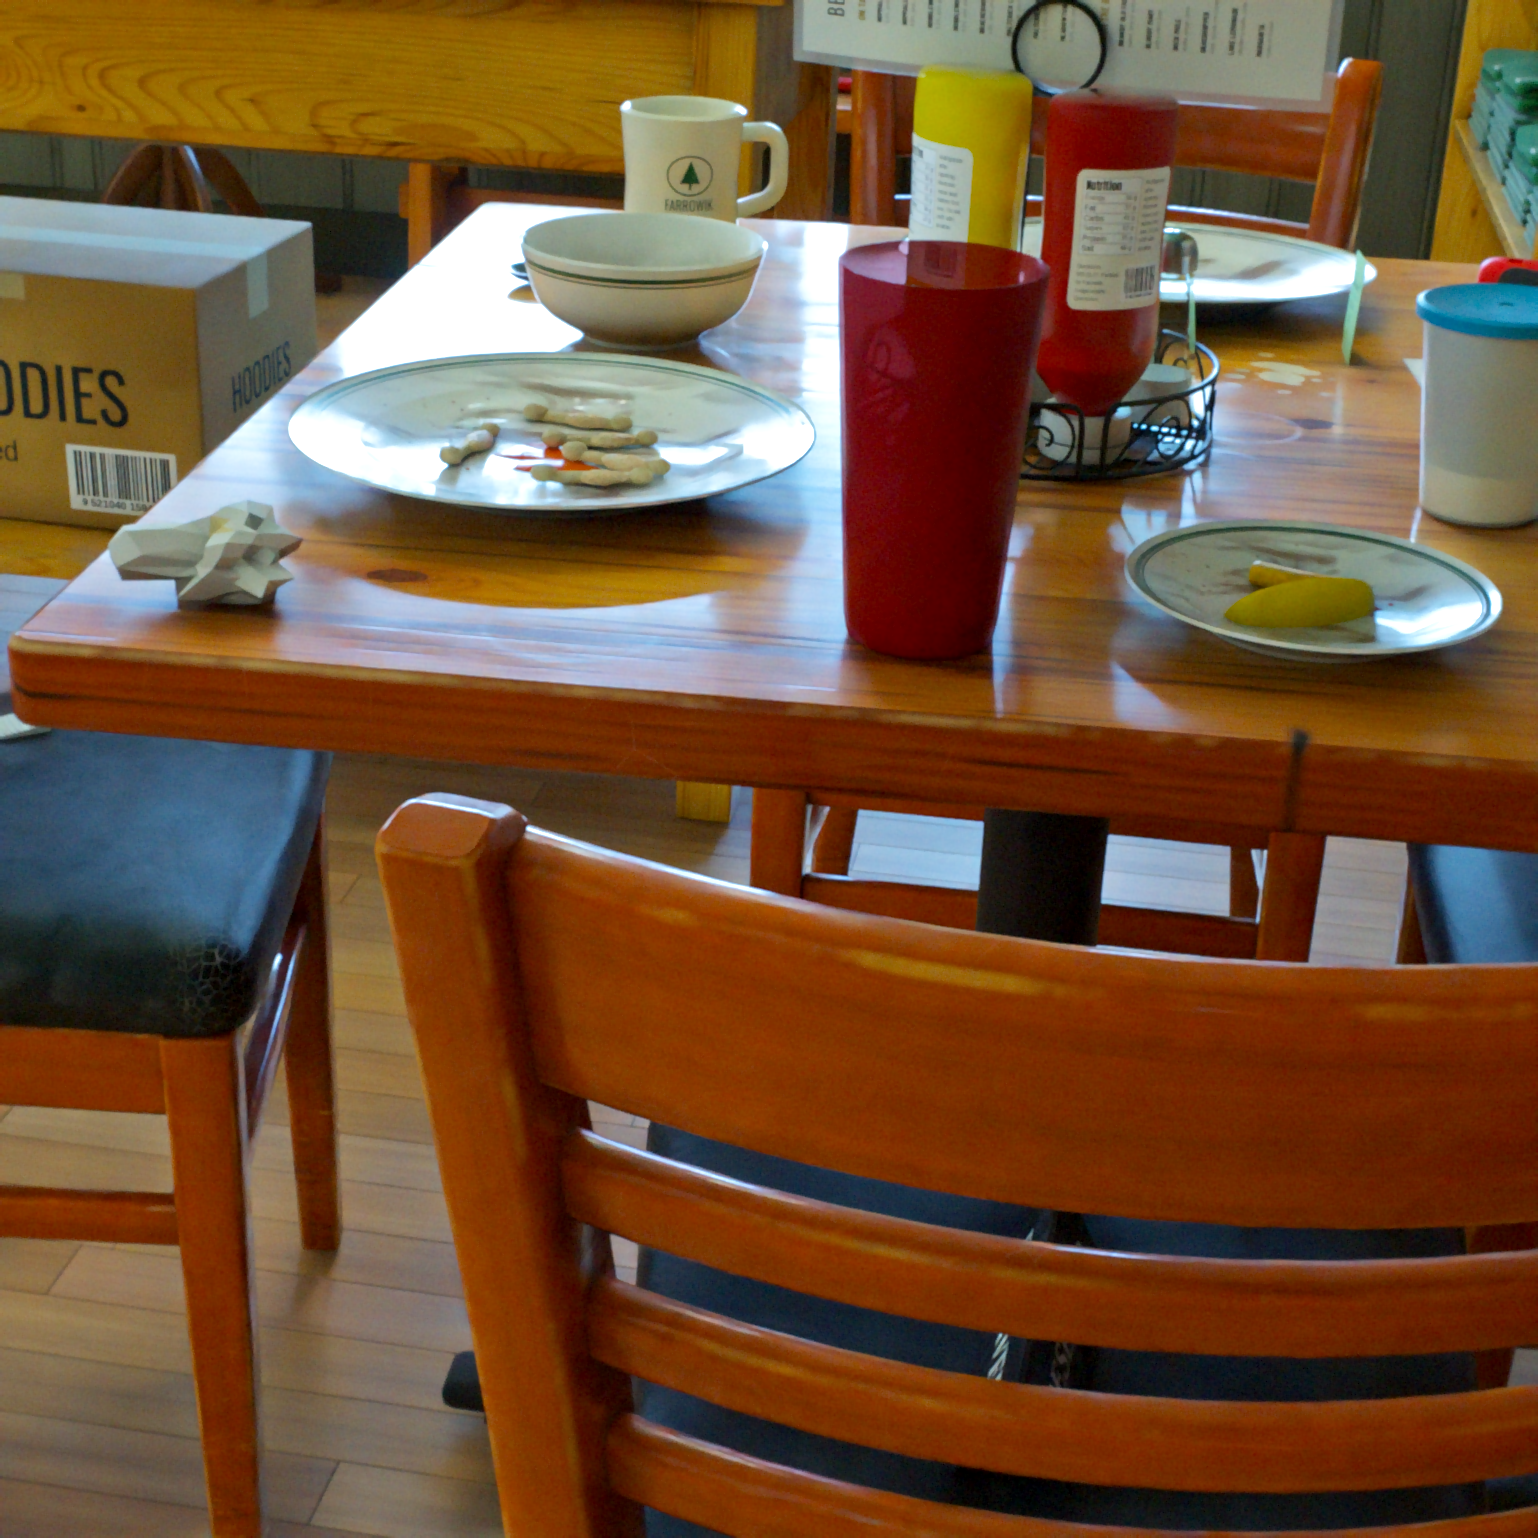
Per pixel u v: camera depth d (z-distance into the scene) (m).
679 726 1.010
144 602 1.078
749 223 1.808
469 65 2.355
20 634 1.039
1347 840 2.634
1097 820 1.472
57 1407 1.733
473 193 4.336
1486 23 3.938
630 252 1.554
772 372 1.447
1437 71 4.239
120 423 2.665
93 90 2.429
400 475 1.196
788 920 0.656
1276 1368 1.065
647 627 1.072
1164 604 1.069
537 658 1.036
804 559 1.158
